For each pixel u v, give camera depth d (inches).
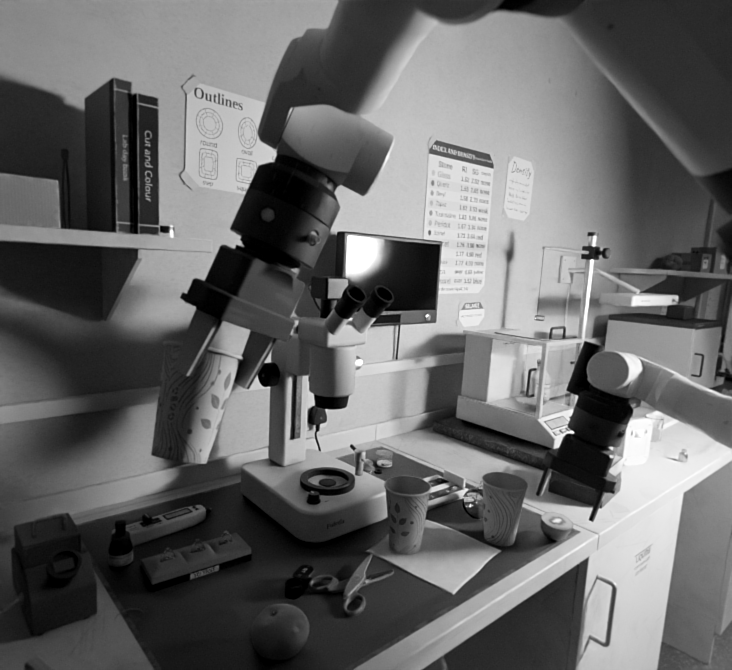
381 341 56.29
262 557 33.61
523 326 73.99
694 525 74.17
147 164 30.77
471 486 46.30
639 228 93.83
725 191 11.68
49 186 29.19
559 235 76.70
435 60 55.49
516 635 44.94
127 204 30.65
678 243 106.67
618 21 10.35
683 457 55.33
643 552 47.41
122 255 33.61
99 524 36.58
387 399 58.18
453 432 58.92
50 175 34.41
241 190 43.22
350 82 15.98
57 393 36.53
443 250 60.56
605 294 67.65
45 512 36.54
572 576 40.79
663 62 10.42
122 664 24.34
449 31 56.21
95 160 32.66
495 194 65.49
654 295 69.52
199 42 39.41
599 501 35.83
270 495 37.98
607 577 42.72
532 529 39.21
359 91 16.24
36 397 35.73
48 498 36.54
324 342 35.48
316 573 32.21
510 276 70.17
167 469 42.06
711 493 72.38
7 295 33.81
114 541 31.40
